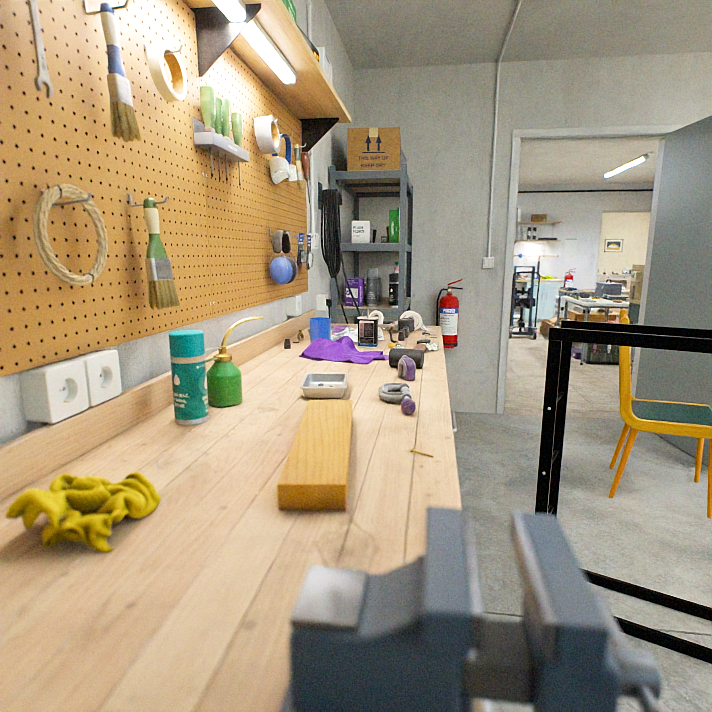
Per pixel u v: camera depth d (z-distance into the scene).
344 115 2.091
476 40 3.074
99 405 0.857
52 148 0.760
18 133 0.698
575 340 1.556
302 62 1.519
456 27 2.900
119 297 0.935
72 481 0.658
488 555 2.056
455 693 0.319
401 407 1.022
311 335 1.829
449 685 0.317
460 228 3.675
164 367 1.146
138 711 0.358
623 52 3.248
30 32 0.712
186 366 0.940
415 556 0.544
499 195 3.591
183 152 1.155
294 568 0.523
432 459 0.804
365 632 0.325
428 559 0.327
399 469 0.766
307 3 2.239
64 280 0.727
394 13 2.734
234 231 1.464
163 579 0.504
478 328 3.801
